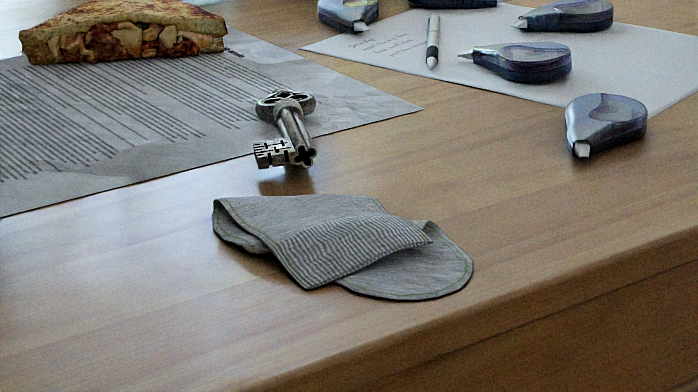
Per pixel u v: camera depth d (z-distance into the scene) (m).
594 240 0.682
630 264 0.673
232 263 0.667
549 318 0.659
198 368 0.570
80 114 0.886
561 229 0.696
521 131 0.837
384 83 0.936
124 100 0.911
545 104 0.885
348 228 0.667
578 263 0.658
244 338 0.594
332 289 0.637
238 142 0.828
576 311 0.669
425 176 0.770
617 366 0.703
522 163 0.786
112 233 0.705
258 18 1.109
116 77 0.961
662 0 1.133
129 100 0.911
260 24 1.091
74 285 0.648
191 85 0.939
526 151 0.804
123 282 0.650
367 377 0.590
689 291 0.719
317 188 0.757
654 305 0.705
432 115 0.870
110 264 0.669
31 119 0.878
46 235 0.704
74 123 0.869
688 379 0.745
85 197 0.752
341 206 0.694
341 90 0.921
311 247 0.659
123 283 0.648
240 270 0.659
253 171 0.784
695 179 0.756
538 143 0.817
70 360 0.579
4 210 0.735
